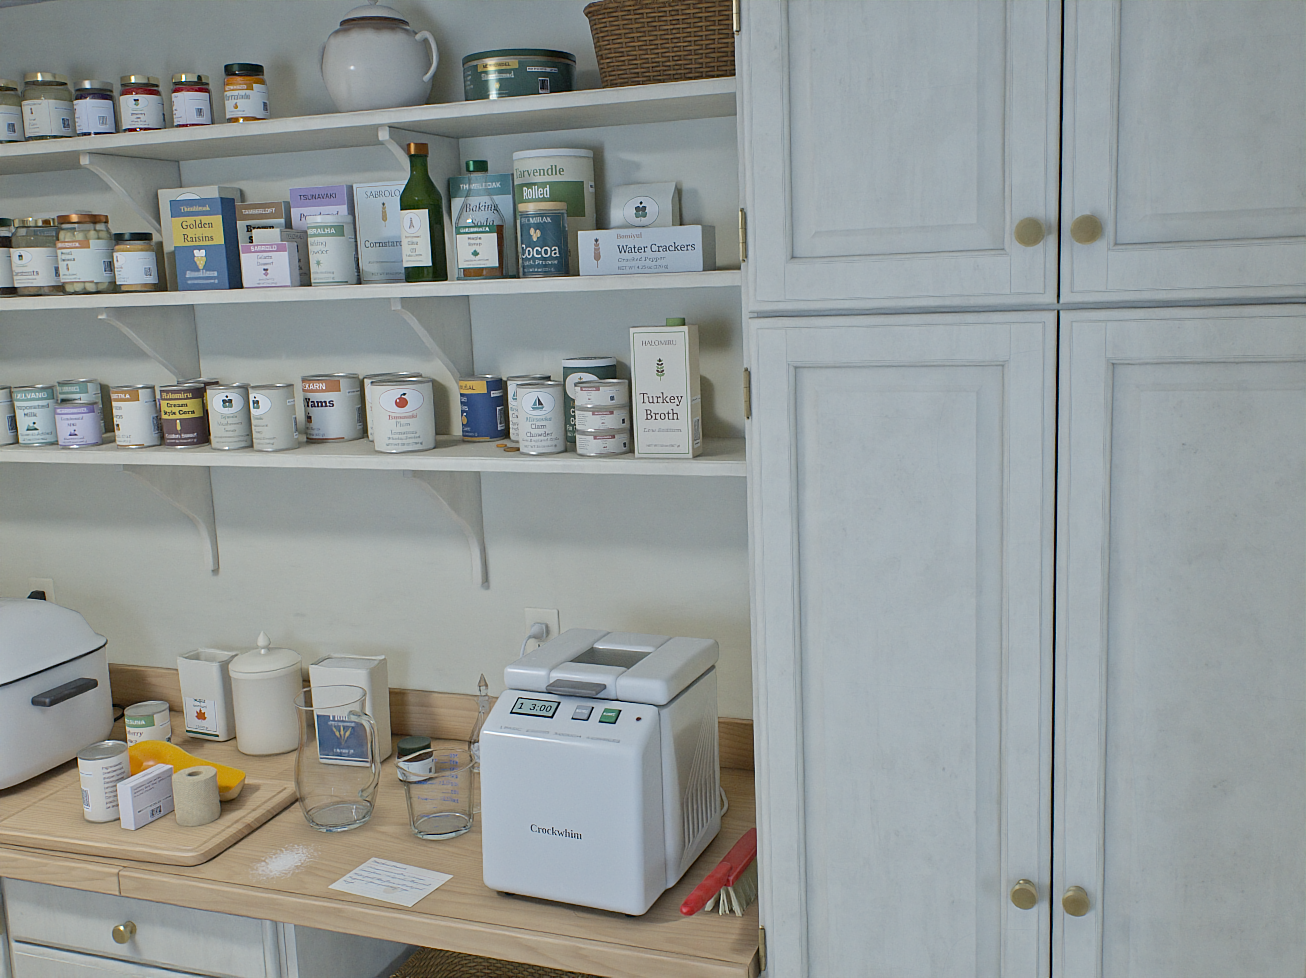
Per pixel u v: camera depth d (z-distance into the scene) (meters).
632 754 1.682
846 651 1.519
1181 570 1.372
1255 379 1.322
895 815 1.532
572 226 2.062
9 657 2.239
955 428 1.430
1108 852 1.460
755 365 1.500
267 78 2.354
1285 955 1.402
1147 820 1.429
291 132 2.059
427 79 2.080
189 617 2.631
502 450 2.099
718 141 2.080
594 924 1.722
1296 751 1.363
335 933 2.015
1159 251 1.326
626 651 1.918
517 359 2.273
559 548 2.307
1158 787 1.419
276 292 2.104
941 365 1.428
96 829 2.040
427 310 2.149
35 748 2.271
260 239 2.183
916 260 1.413
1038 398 1.393
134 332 2.348
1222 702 1.381
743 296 1.510
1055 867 1.479
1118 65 1.315
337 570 2.484
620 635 1.973
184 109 2.189
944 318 1.417
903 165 1.402
